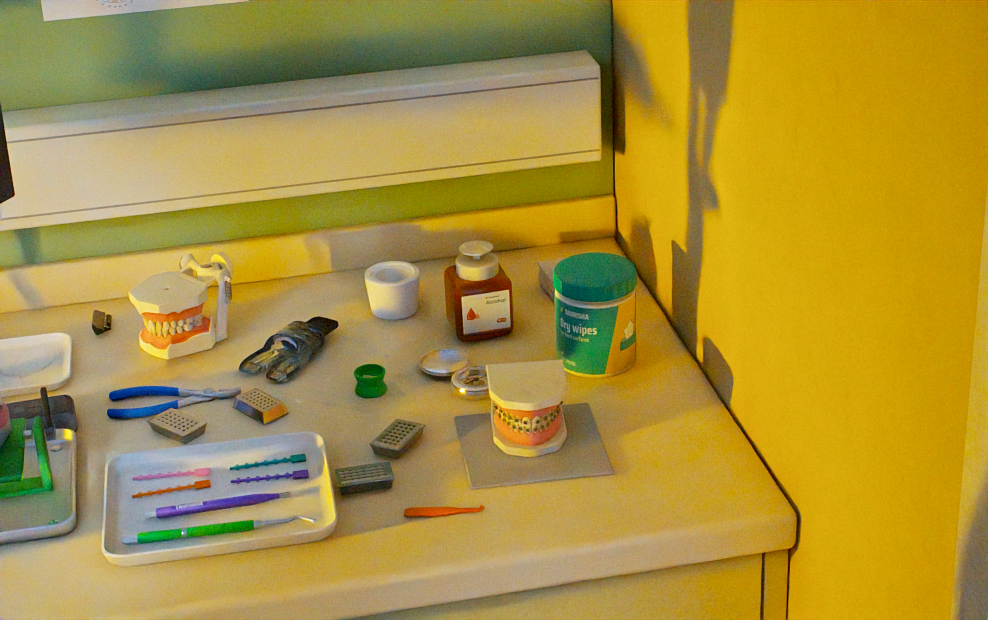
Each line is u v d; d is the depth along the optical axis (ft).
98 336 6.183
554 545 4.929
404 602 4.869
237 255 6.463
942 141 3.798
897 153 4.043
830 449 4.730
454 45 6.338
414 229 6.568
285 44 6.206
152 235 6.400
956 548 3.945
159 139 6.053
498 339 6.047
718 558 5.036
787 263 4.883
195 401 5.718
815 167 4.575
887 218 4.148
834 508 4.757
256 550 4.964
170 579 4.854
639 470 5.262
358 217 6.540
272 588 4.798
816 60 4.472
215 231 6.445
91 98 6.142
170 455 5.379
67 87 6.108
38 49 6.032
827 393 4.698
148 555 4.887
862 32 4.156
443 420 5.571
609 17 6.416
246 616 4.780
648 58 6.022
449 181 6.555
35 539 5.046
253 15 6.139
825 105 4.450
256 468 5.337
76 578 4.876
